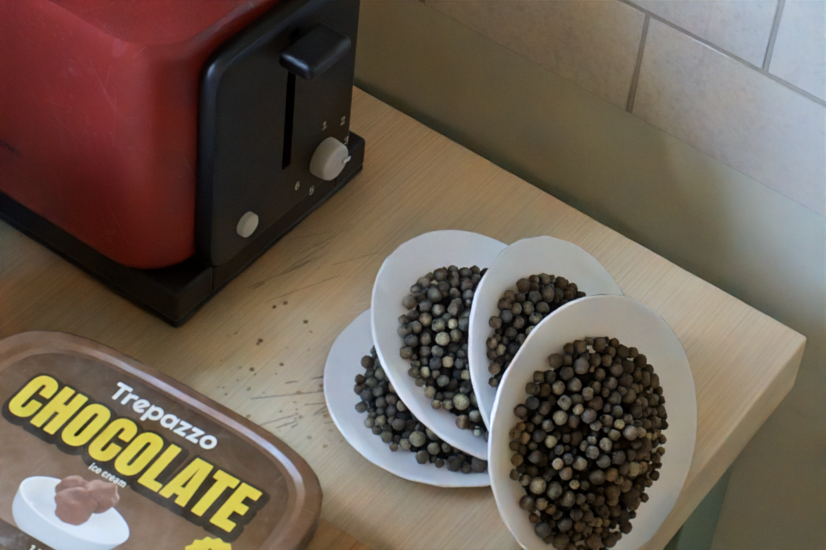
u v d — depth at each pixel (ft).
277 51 3.454
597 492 3.328
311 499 2.959
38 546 2.842
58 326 3.617
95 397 3.044
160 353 3.605
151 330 3.640
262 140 3.546
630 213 4.388
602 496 3.336
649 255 3.950
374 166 4.022
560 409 3.308
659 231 4.368
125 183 3.451
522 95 4.388
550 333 3.312
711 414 3.681
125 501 2.917
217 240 3.569
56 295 3.669
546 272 3.521
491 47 4.367
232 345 3.641
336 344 3.623
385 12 4.488
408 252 3.544
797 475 4.508
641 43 4.128
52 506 2.893
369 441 3.487
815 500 4.517
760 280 4.280
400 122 4.125
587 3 4.147
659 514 3.472
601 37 4.171
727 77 4.046
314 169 3.728
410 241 3.554
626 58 4.163
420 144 4.086
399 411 3.525
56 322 3.623
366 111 4.134
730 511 4.685
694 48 4.055
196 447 3.003
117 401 3.044
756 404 3.730
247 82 3.415
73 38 3.324
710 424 3.663
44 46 3.376
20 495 2.899
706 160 4.196
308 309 3.728
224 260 3.627
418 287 3.502
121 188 3.462
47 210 3.608
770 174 4.110
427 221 3.933
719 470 3.711
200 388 3.561
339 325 3.711
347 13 3.605
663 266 3.934
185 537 2.887
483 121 4.491
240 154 3.502
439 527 3.418
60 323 3.623
